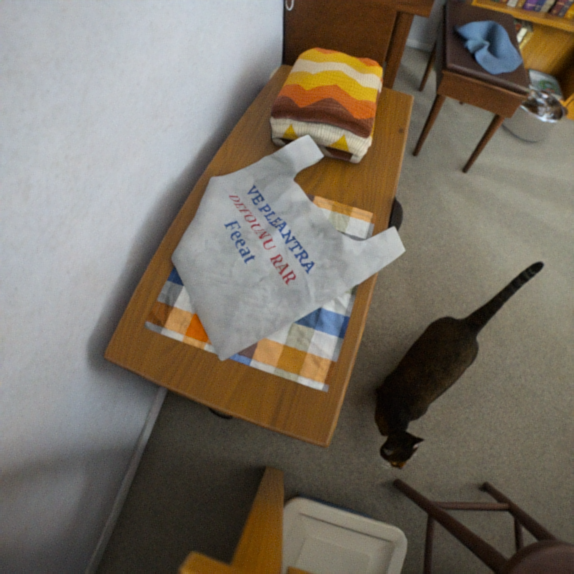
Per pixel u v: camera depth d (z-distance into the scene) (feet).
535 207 4.134
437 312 3.430
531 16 4.080
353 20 2.473
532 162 4.541
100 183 1.407
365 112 1.926
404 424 2.303
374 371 3.165
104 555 2.367
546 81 5.088
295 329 1.701
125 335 1.659
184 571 0.542
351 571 1.824
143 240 1.967
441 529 2.537
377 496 2.677
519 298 3.525
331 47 2.795
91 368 1.762
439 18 5.188
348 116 1.878
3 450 1.197
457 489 2.686
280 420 1.518
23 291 1.134
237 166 2.148
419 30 5.524
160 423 2.896
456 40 3.177
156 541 2.443
